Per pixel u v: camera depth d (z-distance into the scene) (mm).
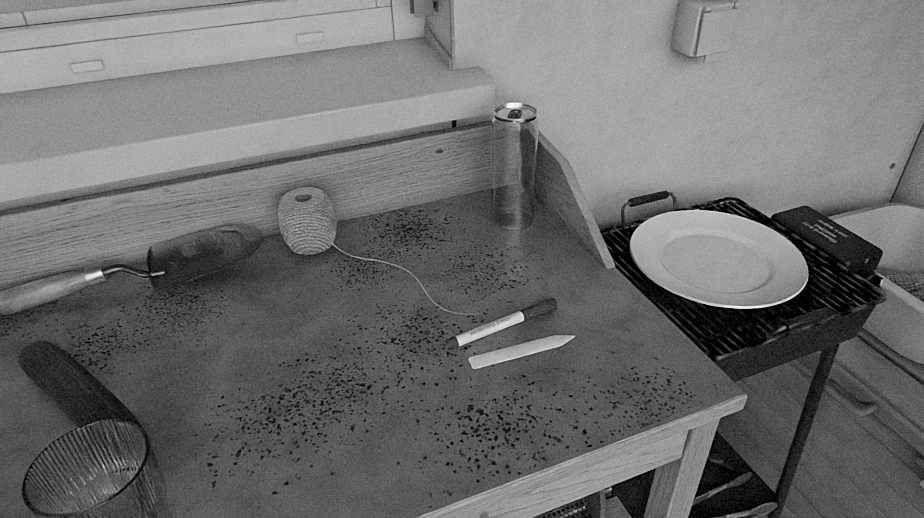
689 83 1034
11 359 661
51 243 742
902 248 1271
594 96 975
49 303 737
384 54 880
